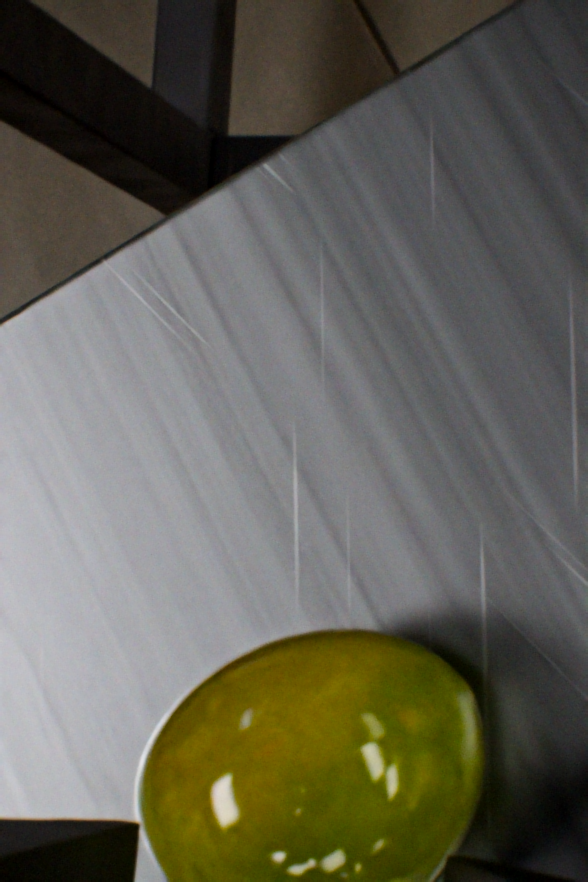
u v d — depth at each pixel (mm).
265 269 184
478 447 177
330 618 179
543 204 177
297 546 180
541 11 179
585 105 177
